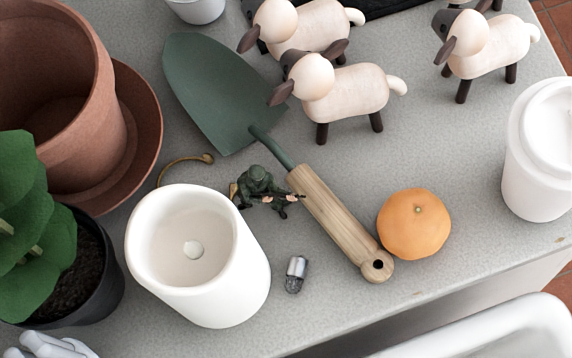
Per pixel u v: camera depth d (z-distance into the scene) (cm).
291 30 57.4
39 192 44.7
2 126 60.4
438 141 64.8
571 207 59.4
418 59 67.5
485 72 61.8
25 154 39.9
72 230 49.0
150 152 61.7
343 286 60.3
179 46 65.6
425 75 67.0
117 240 60.9
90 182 60.3
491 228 62.3
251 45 56.9
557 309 64.3
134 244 48.9
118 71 64.1
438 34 58.3
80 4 68.3
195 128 64.5
